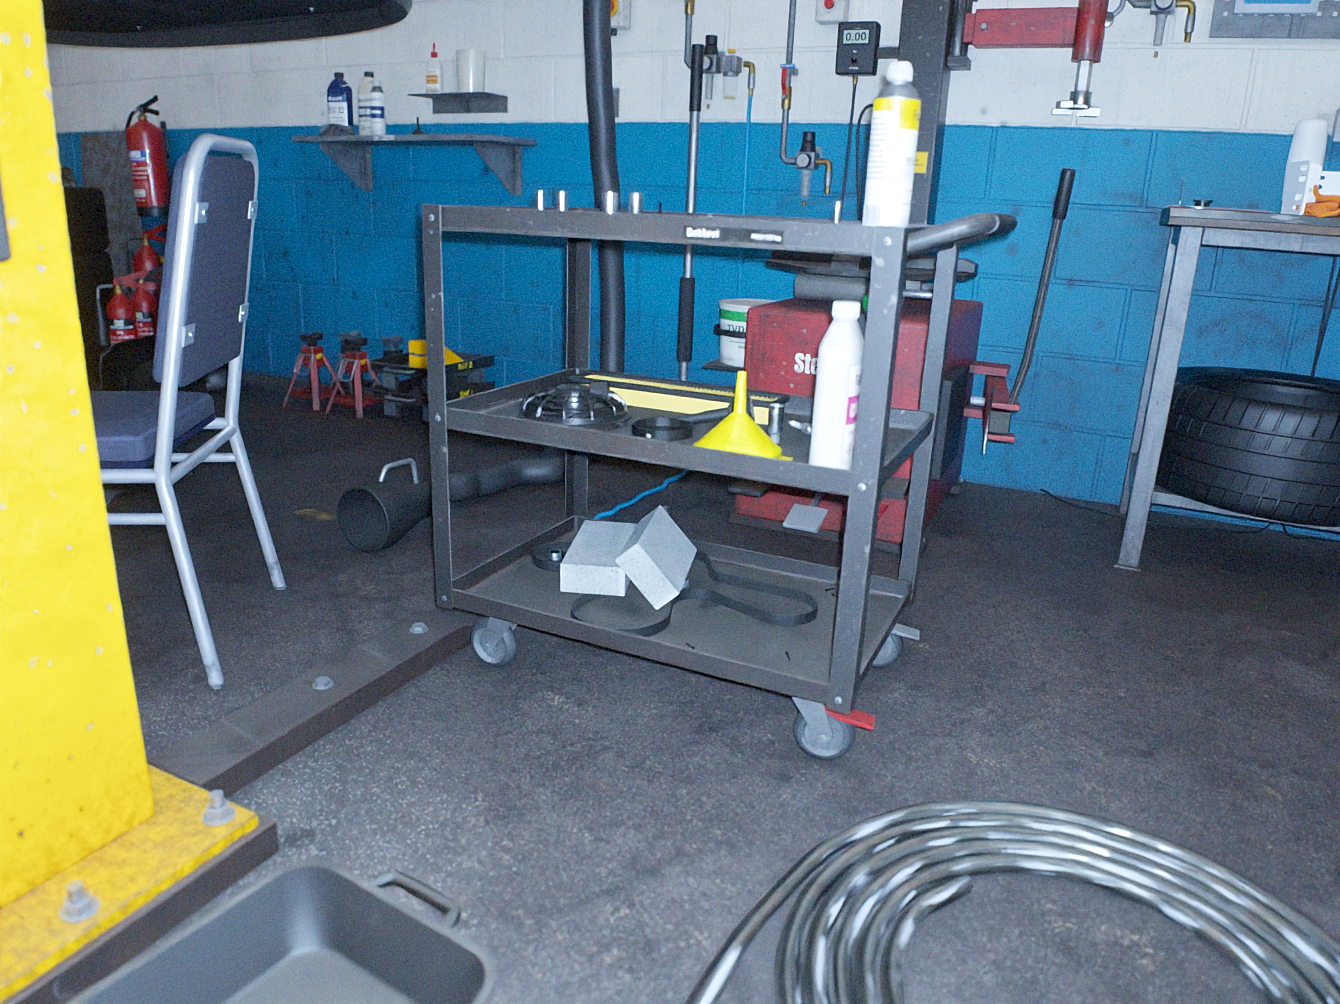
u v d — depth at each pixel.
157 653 1.746
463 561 2.256
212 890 1.137
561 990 1.036
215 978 0.977
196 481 2.779
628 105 3.270
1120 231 2.704
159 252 4.526
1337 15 2.321
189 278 1.486
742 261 3.177
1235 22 2.425
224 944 0.987
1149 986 1.062
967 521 2.697
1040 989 1.057
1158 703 1.710
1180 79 2.535
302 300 4.189
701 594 1.763
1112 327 2.781
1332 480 2.071
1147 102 2.585
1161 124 2.584
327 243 4.034
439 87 3.490
